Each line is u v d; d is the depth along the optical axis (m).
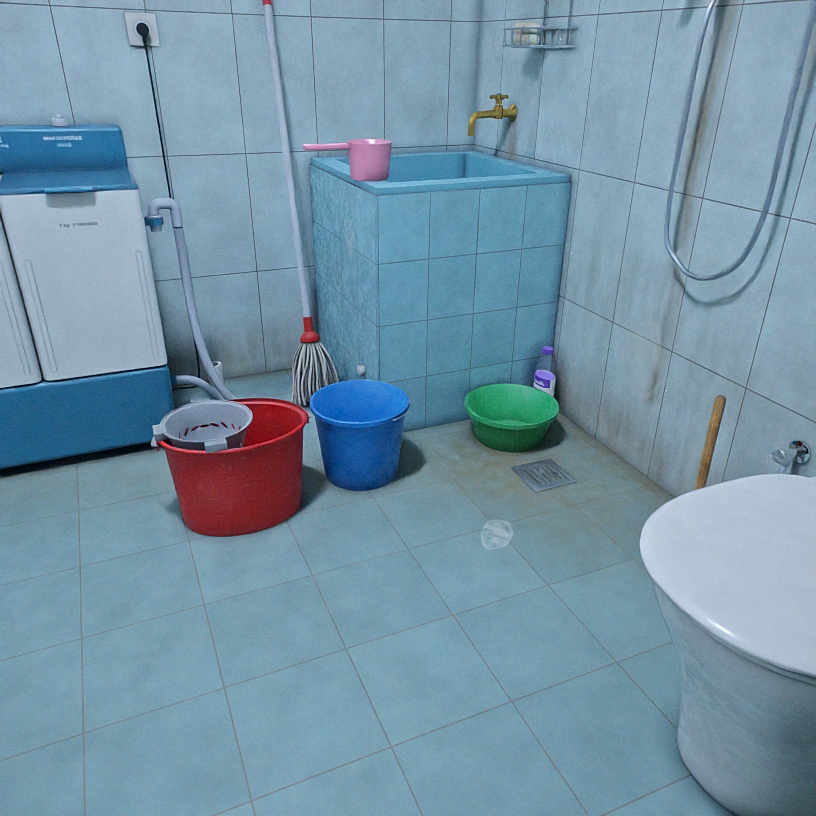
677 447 1.944
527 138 2.343
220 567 1.698
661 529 1.094
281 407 1.911
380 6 2.340
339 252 2.313
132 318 1.981
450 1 2.423
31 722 1.312
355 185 2.076
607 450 2.216
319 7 2.268
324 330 2.649
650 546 1.060
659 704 1.359
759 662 0.903
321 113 2.405
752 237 1.547
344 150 2.488
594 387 2.240
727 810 1.176
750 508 1.143
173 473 1.747
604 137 2.000
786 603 0.948
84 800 1.179
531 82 2.271
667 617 1.055
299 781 1.208
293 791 1.193
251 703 1.349
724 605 0.945
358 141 2.075
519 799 1.184
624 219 1.980
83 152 2.058
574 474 2.089
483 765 1.238
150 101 2.189
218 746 1.267
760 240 1.589
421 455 2.177
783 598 0.956
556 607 1.588
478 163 2.521
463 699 1.361
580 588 1.645
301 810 1.164
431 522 1.868
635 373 2.049
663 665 1.444
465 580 1.665
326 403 2.069
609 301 2.100
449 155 2.577
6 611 1.565
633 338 2.031
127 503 1.933
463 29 2.479
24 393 1.952
